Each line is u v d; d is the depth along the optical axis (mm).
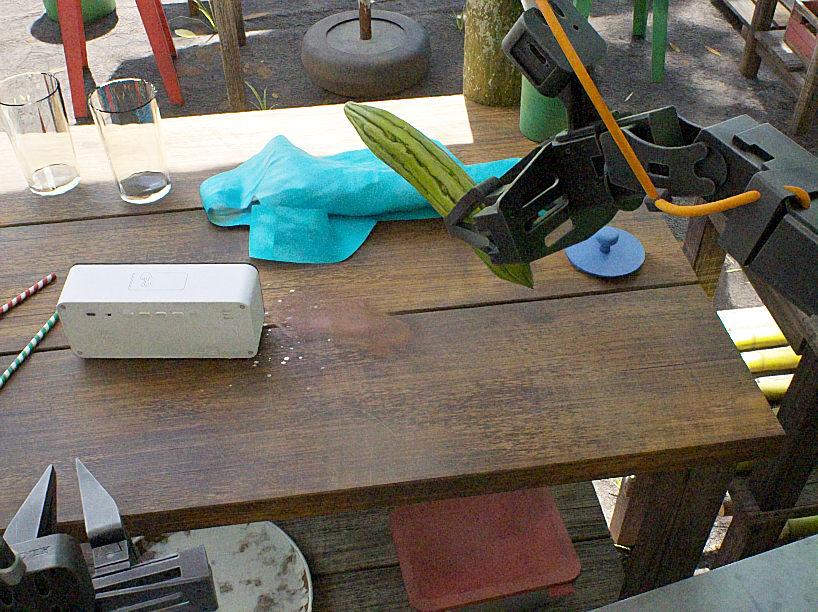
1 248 911
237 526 1178
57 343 813
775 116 2786
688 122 532
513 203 531
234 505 689
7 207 962
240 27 3079
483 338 816
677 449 725
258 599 1102
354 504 711
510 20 1031
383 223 938
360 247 910
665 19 2810
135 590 477
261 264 892
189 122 1083
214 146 1045
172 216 949
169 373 786
